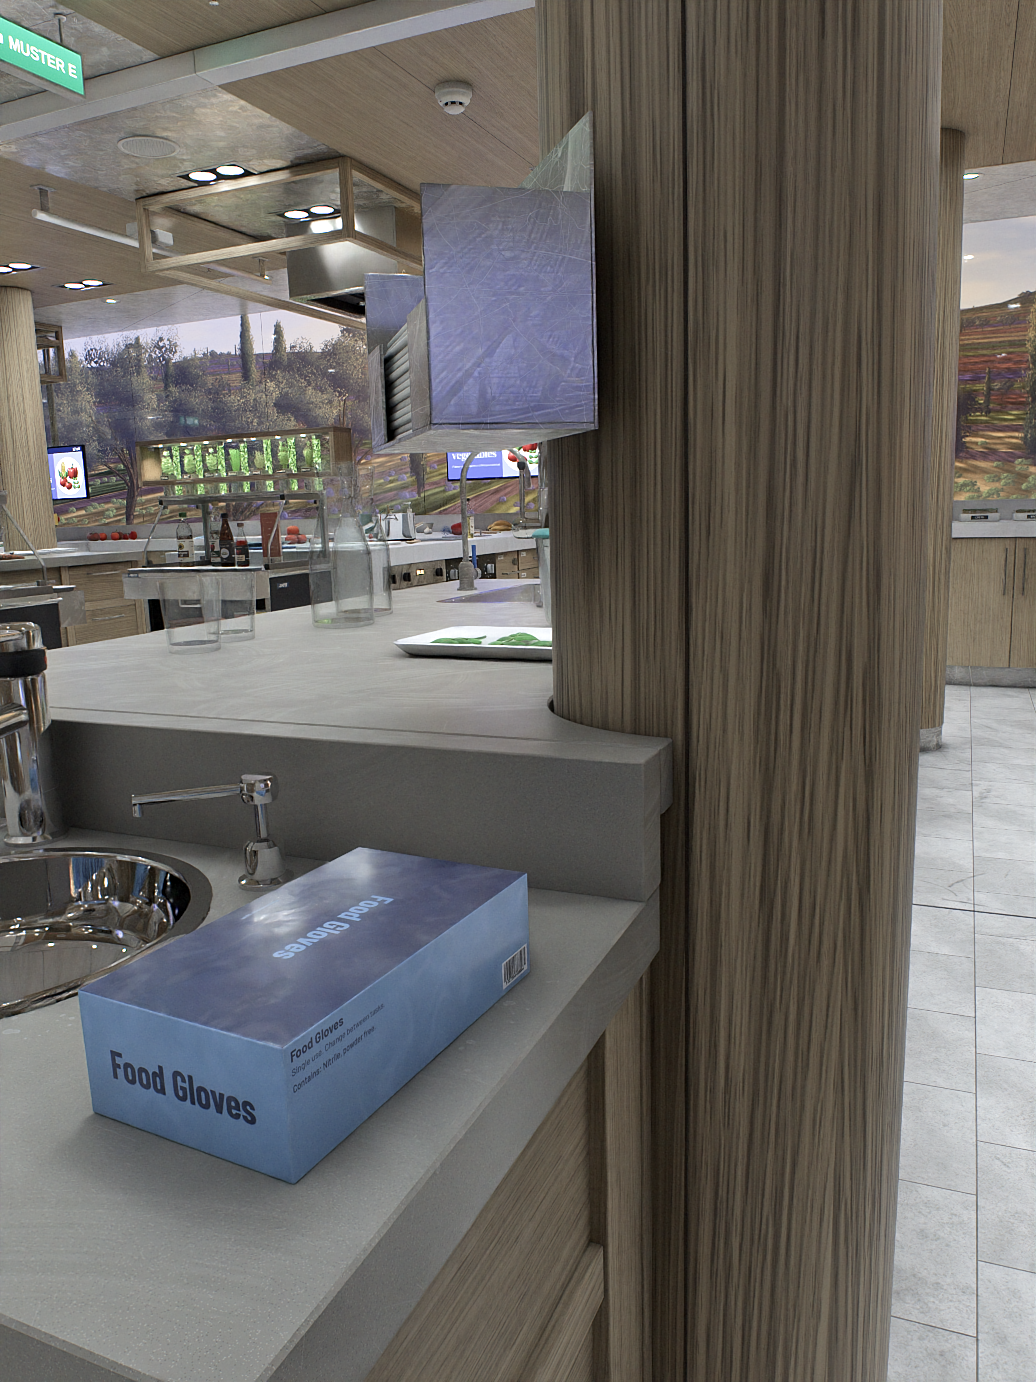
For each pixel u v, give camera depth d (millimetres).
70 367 8418
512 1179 591
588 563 778
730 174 668
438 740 765
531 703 895
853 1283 841
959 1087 1851
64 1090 487
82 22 2821
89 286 6075
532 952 626
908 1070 1914
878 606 738
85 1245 381
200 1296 354
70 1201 406
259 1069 410
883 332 702
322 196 4500
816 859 754
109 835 885
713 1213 810
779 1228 806
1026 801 3564
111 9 2756
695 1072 792
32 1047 528
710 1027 781
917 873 2920
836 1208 816
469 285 643
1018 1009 2125
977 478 5869
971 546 5580
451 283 639
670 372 705
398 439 762
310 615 1740
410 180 4324
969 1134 1712
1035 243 5540
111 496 8484
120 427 8317
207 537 4506
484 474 6808
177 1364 325
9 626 835
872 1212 843
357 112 3559
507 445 832
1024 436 5733
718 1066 786
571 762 702
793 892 755
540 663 1122
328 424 7528
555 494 817
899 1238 1475
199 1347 332
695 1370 842
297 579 4089
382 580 4354
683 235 682
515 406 664
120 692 1021
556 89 742
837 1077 793
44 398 8592
